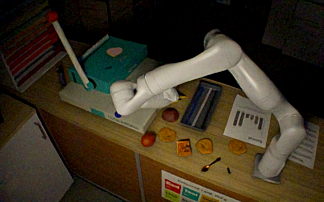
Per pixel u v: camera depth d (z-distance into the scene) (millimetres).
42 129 1402
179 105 1336
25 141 1298
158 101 844
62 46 1730
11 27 1229
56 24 1048
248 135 1201
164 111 1276
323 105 2588
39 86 1445
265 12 3120
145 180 1387
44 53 1554
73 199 1895
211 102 1329
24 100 1414
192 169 1084
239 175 1059
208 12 3997
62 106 1333
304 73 2965
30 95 1393
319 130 1218
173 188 1290
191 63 651
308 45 2904
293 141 834
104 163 1491
